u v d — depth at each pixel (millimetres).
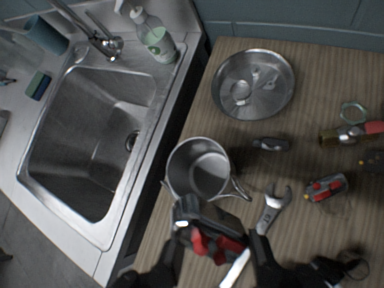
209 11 392
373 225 259
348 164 293
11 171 593
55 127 622
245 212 333
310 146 321
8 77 788
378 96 297
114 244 387
